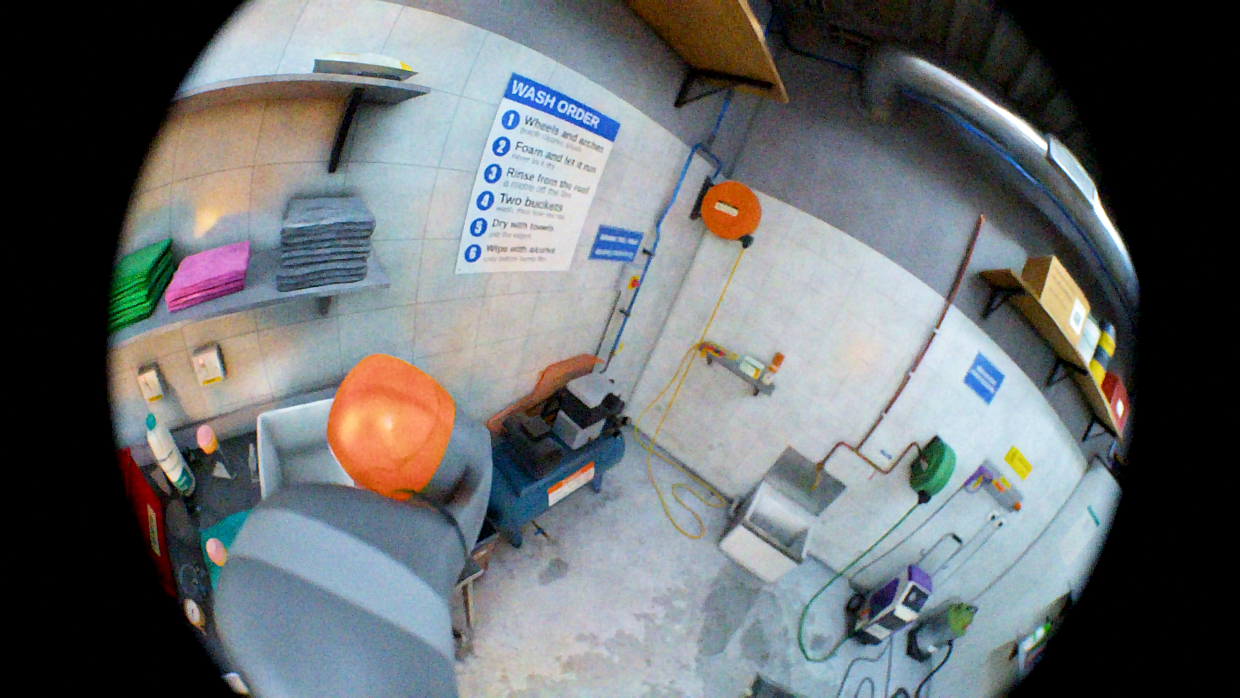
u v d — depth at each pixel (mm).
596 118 940
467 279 955
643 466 2329
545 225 1076
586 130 946
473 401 1272
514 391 1459
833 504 1822
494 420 1451
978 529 1088
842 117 1353
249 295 287
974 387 1168
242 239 329
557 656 1001
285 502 83
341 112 375
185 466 200
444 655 88
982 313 1090
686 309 2256
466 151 704
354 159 483
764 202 1798
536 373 1521
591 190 1138
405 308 824
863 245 1504
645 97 1026
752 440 2130
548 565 1425
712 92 1055
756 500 1906
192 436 272
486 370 1244
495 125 712
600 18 663
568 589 1340
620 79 893
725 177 1871
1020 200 722
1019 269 850
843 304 1646
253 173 282
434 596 113
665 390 2339
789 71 1434
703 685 987
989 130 538
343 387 192
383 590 85
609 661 1044
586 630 1166
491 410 1396
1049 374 742
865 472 1673
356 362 758
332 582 67
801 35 1273
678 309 2291
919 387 1417
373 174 545
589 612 1259
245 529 58
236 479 352
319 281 395
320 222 351
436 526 154
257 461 433
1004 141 495
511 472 1287
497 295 1091
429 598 107
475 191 798
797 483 1967
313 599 54
